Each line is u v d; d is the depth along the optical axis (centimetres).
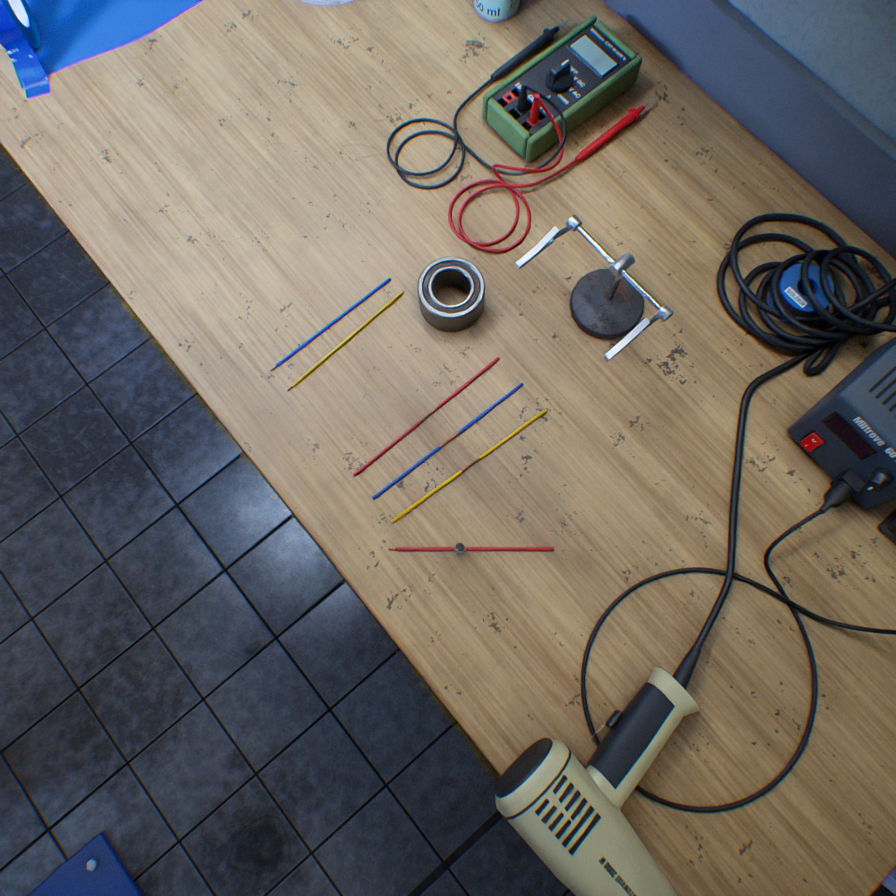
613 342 76.7
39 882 144.8
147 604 158.6
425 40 87.1
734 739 66.4
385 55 86.6
